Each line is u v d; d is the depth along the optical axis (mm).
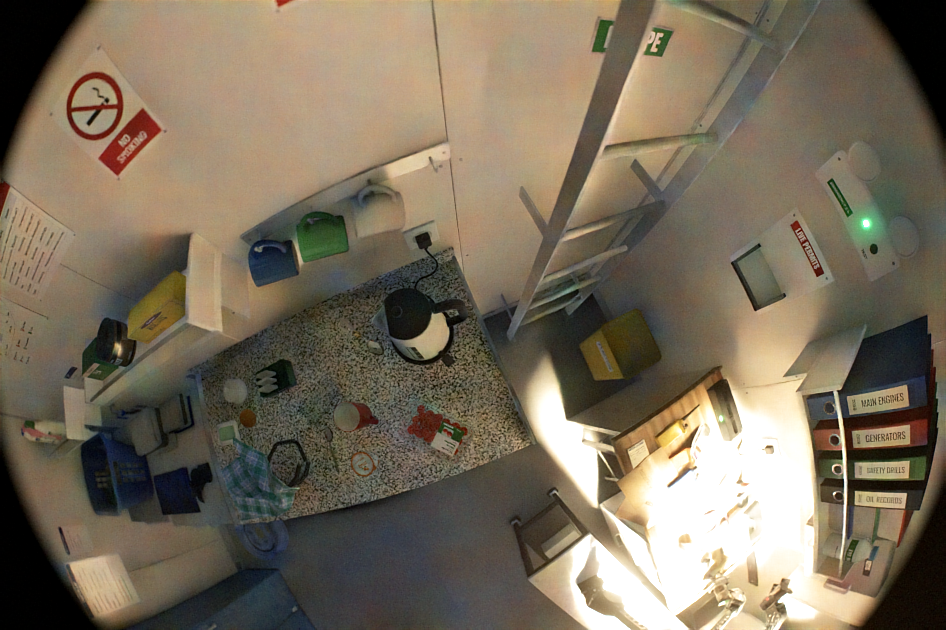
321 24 213
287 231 521
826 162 282
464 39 312
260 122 293
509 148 580
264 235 484
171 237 345
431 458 761
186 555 833
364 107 363
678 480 817
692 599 630
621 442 892
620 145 420
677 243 1000
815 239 420
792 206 463
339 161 437
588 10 292
